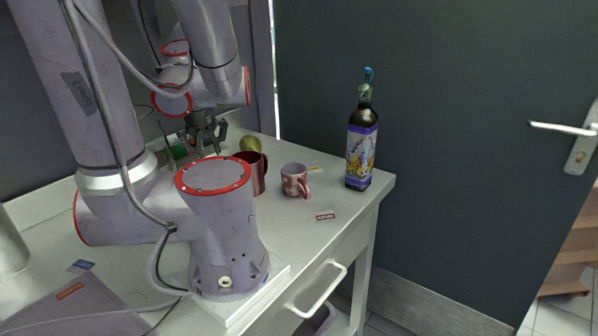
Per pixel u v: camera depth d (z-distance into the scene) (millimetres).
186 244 733
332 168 990
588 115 814
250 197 535
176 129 1056
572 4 751
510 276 1119
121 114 450
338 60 1145
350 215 802
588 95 803
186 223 509
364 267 1107
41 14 359
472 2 857
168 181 521
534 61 835
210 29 499
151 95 657
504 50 861
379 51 1050
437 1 900
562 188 919
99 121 432
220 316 557
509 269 1111
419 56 987
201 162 563
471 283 1220
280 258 689
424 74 1001
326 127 1297
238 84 656
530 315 1576
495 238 1093
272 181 939
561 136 869
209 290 571
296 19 1170
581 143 846
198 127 850
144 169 497
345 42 1102
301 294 718
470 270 1199
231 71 607
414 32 967
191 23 485
